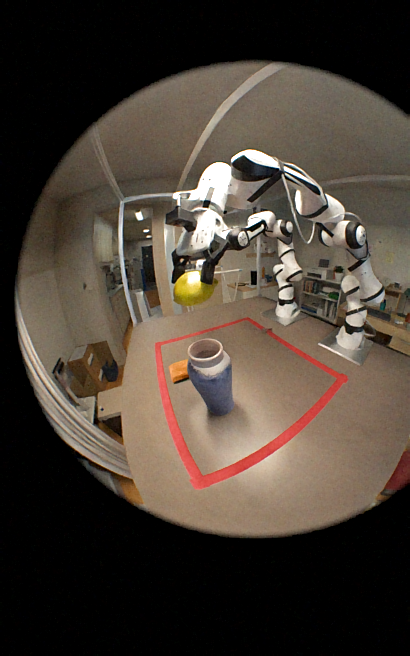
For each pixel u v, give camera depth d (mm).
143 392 397
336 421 318
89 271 897
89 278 914
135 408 314
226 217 1810
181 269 300
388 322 1091
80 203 510
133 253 4927
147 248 5404
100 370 934
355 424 283
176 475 136
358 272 531
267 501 92
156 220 1253
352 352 636
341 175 1142
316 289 2067
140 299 1747
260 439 297
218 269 1922
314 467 182
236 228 543
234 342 800
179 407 380
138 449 167
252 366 619
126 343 1805
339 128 405
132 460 115
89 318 977
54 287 485
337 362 600
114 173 592
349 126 337
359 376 486
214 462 211
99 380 819
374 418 274
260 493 120
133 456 131
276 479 164
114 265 2985
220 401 345
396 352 561
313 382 507
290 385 505
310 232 2190
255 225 612
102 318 1110
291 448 259
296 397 447
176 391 447
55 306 496
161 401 385
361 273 523
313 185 286
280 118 448
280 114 402
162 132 406
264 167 220
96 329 1059
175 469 155
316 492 96
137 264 5191
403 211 918
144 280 5179
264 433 317
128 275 3348
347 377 498
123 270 768
